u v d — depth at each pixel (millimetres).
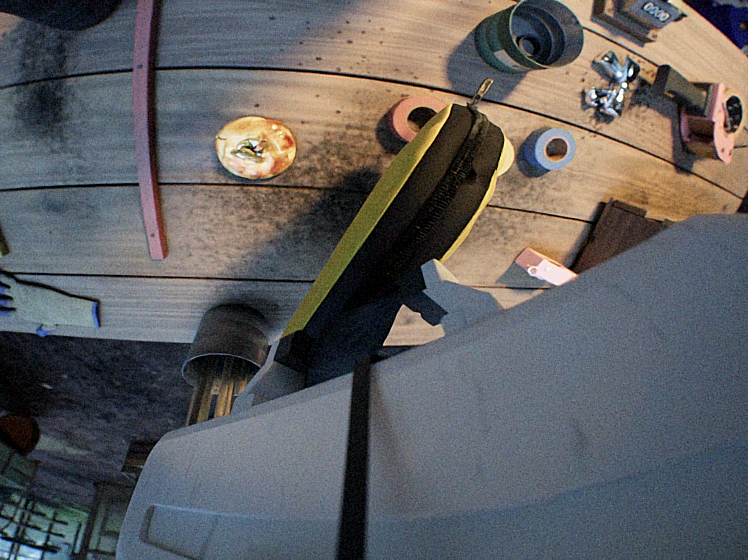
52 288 384
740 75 246
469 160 105
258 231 375
